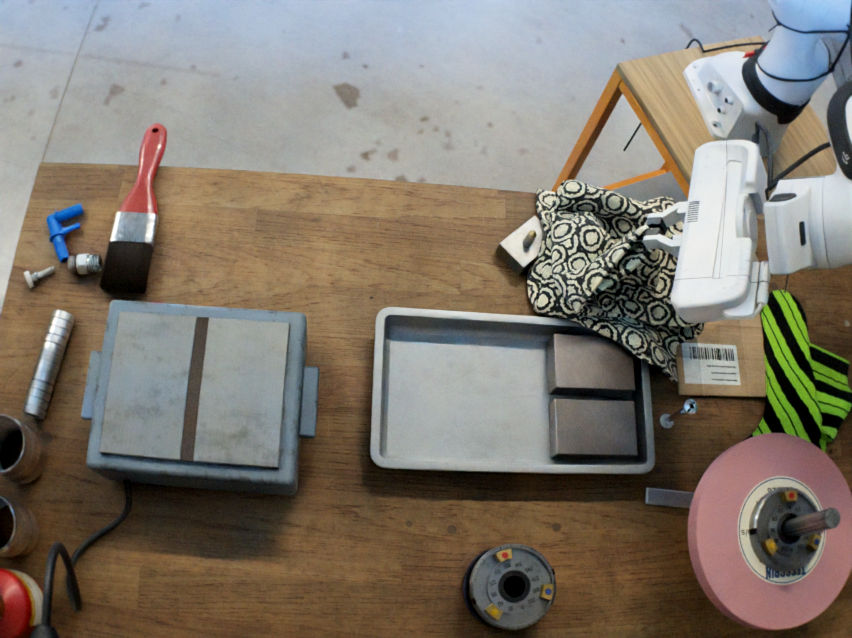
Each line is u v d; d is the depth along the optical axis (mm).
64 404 731
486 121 1982
